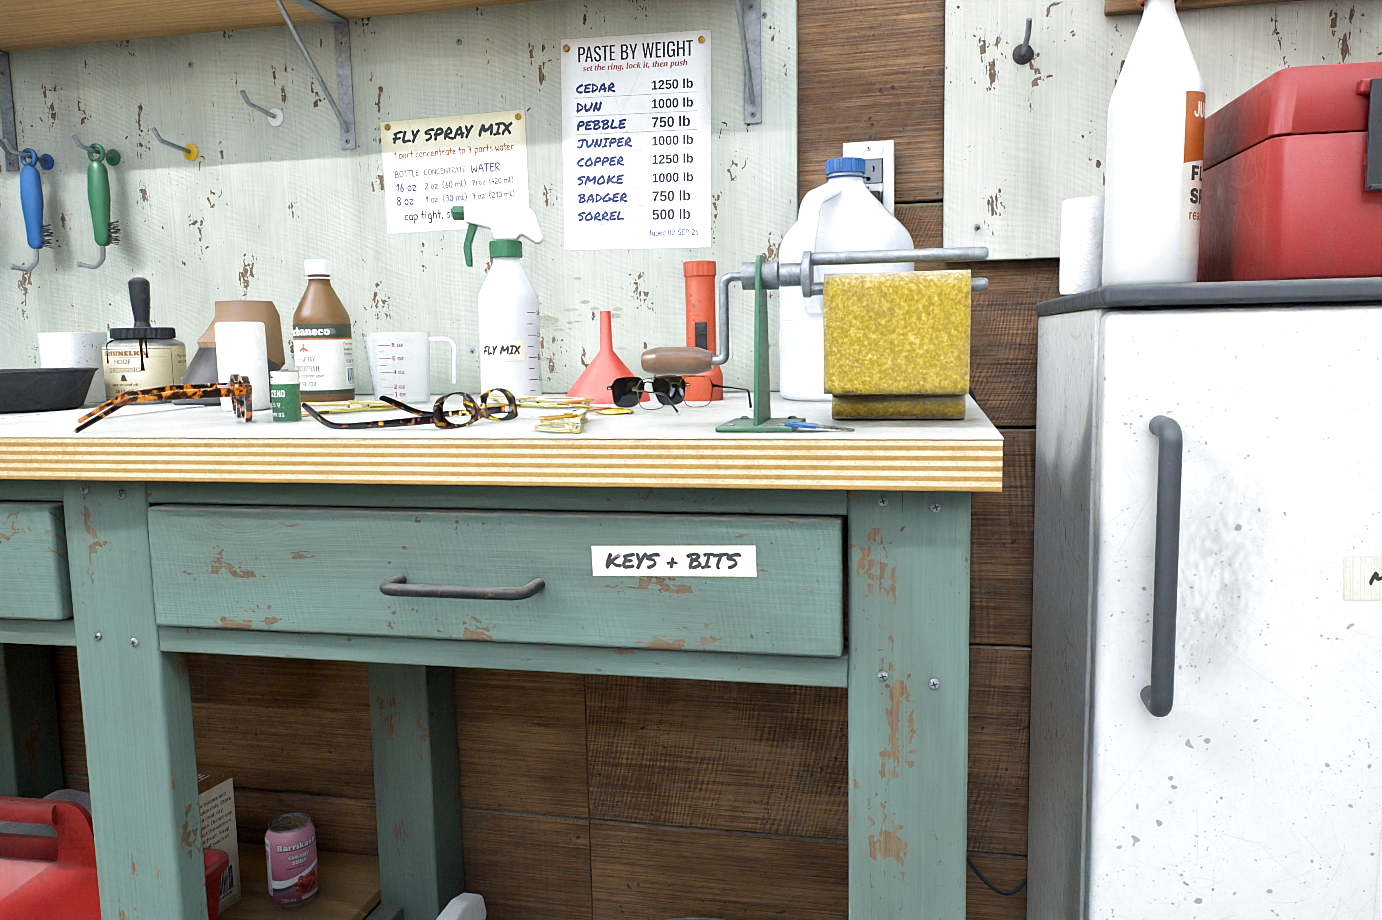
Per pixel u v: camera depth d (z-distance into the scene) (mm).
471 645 853
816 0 1292
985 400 1306
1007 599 1329
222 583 885
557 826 1504
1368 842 781
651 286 1359
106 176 1479
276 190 1458
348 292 1453
